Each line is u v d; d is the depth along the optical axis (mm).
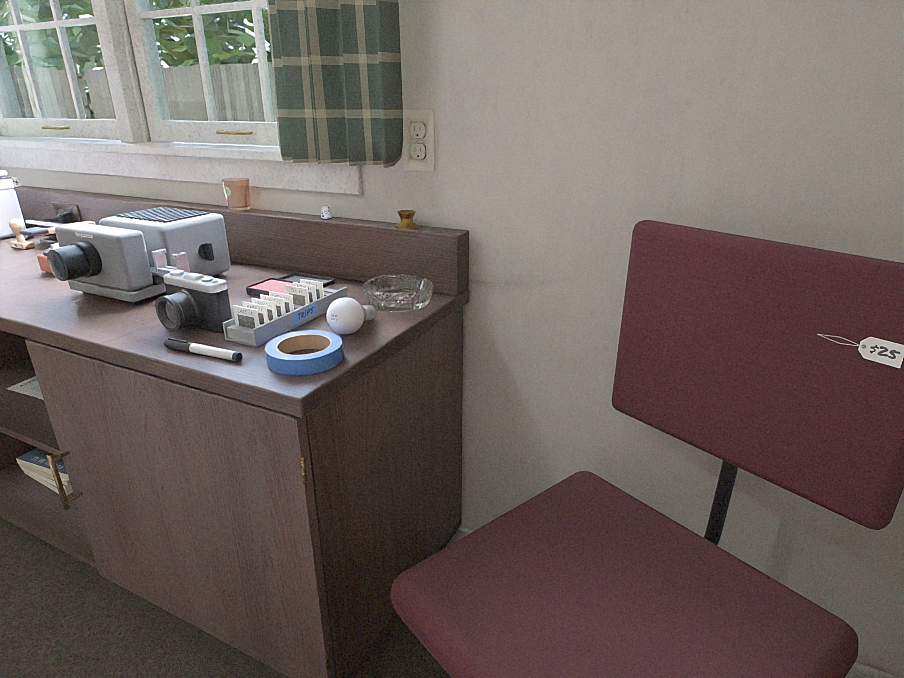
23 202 1652
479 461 1317
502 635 718
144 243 1039
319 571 852
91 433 1002
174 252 1098
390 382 943
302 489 785
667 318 873
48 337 952
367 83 1015
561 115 968
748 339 781
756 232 897
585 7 895
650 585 792
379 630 1069
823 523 1010
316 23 1001
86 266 1018
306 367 782
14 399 1349
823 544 1023
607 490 985
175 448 895
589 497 968
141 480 980
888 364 658
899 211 807
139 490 996
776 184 862
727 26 822
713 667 677
